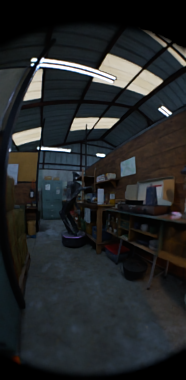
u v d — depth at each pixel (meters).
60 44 0.752
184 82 1.506
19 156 2.769
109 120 4.409
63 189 5.356
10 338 0.239
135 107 3.379
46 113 2.834
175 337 0.250
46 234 2.836
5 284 0.507
